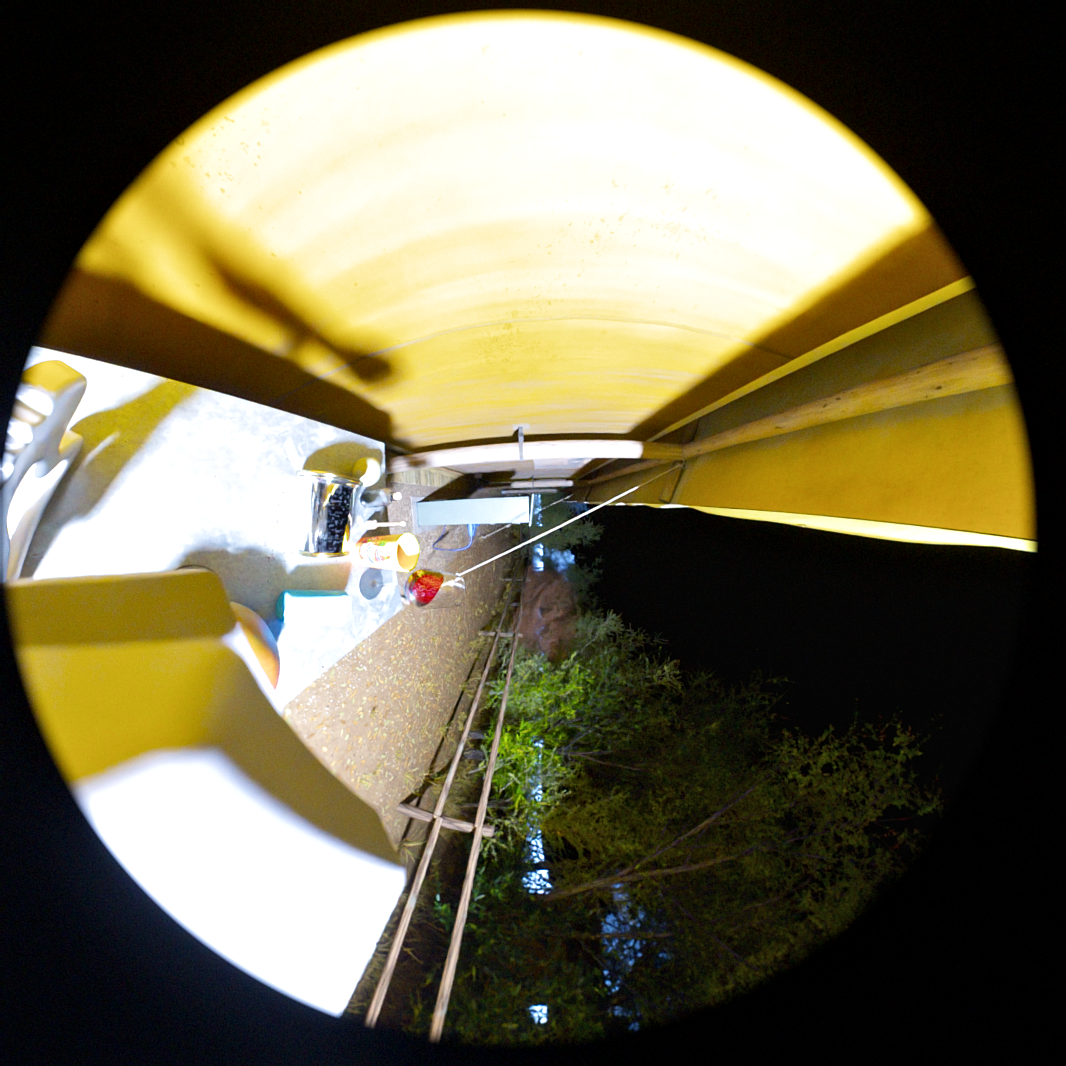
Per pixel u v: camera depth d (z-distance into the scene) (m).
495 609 5.014
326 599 0.254
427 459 1.206
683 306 0.286
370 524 0.401
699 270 0.194
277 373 0.366
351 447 0.355
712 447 0.808
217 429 0.124
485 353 0.513
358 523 0.385
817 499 0.357
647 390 0.692
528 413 0.992
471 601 3.260
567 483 3.631
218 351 0.203
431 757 1.505
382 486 0.460
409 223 0.148
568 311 0.359
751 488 0.635
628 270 0.235
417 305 0.311
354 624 0.352
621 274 0.246
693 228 0.129
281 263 0.129
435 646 1.988
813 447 0.381
